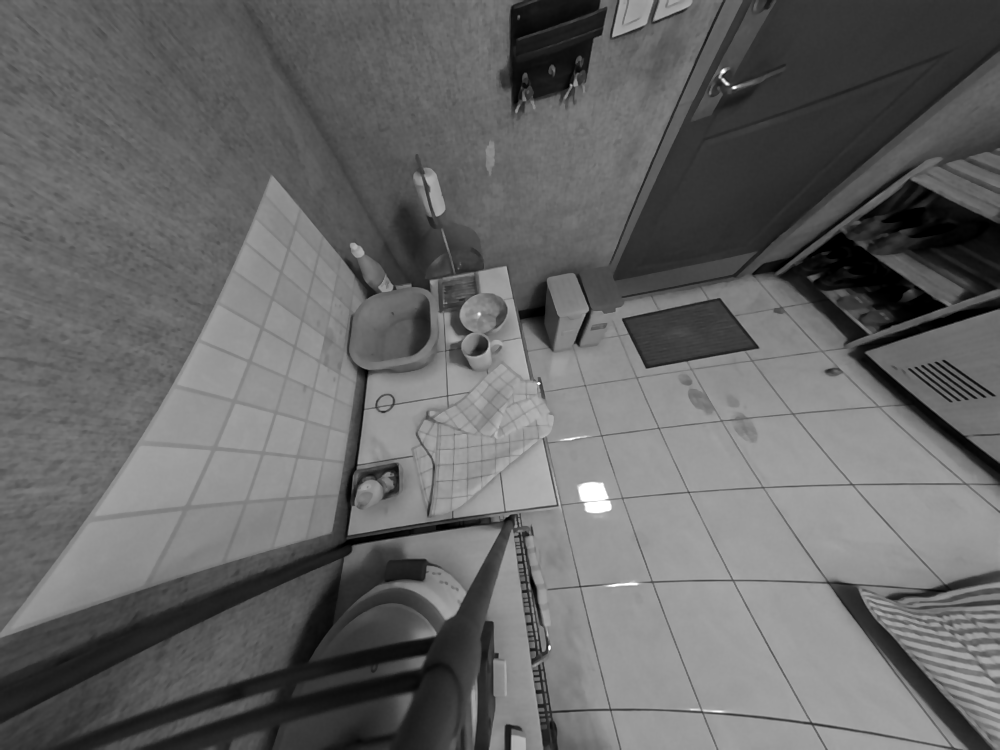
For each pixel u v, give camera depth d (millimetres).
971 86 1061
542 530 1242
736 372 1461
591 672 1046
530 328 1754
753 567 1122
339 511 619
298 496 519
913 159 1242
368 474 626
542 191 1056
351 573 572
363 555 583
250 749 428
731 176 1137
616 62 792
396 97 785
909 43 922
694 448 1320
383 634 382
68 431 300
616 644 1067
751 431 1329
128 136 396
